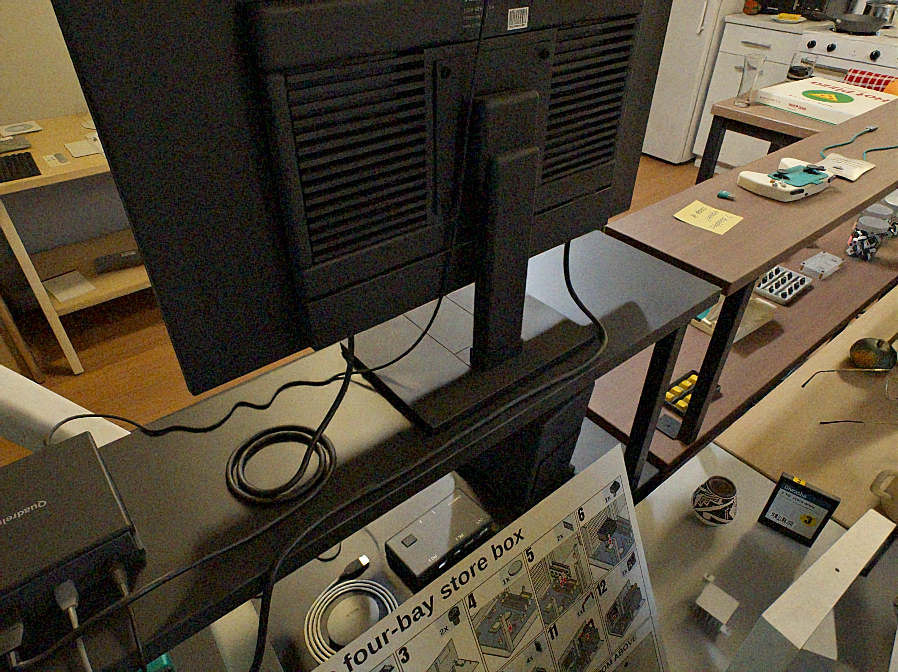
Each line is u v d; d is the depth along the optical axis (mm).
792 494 776
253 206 403
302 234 410
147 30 320
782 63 3302
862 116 1282
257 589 425
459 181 468
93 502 418
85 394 2159
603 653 584
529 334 626
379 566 796
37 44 2169
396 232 463
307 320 453
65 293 2205
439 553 783
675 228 851
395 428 533
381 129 410
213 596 406
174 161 362
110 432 582
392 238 466
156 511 460
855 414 1007
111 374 2248
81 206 2515
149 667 646
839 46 3016
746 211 898
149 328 2482
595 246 806
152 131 347
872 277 1402
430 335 624
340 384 579
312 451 487
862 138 1168
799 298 1327
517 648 515
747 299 808
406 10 379
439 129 438
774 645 598
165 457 503
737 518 838
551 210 573
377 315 491
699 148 3852
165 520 454
